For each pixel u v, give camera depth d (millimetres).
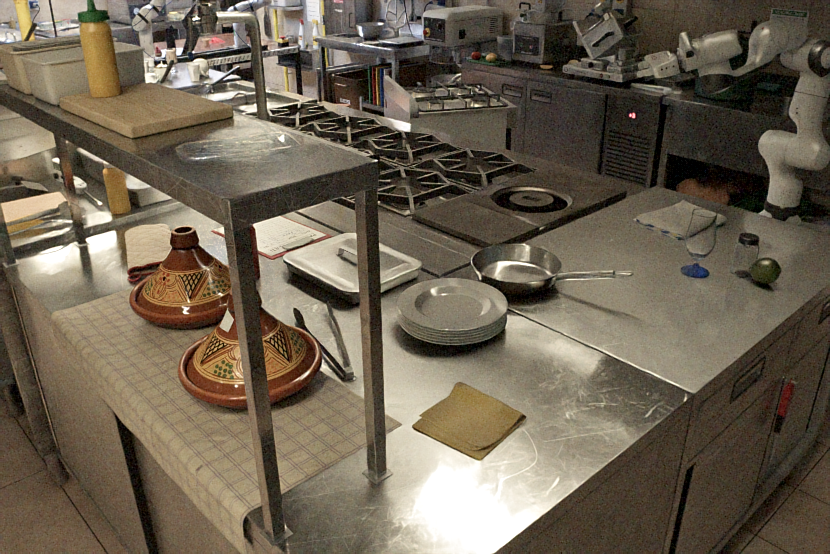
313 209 2458
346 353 1615
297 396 1506
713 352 1637
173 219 2407
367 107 5992
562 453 1337
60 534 2330
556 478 1277
